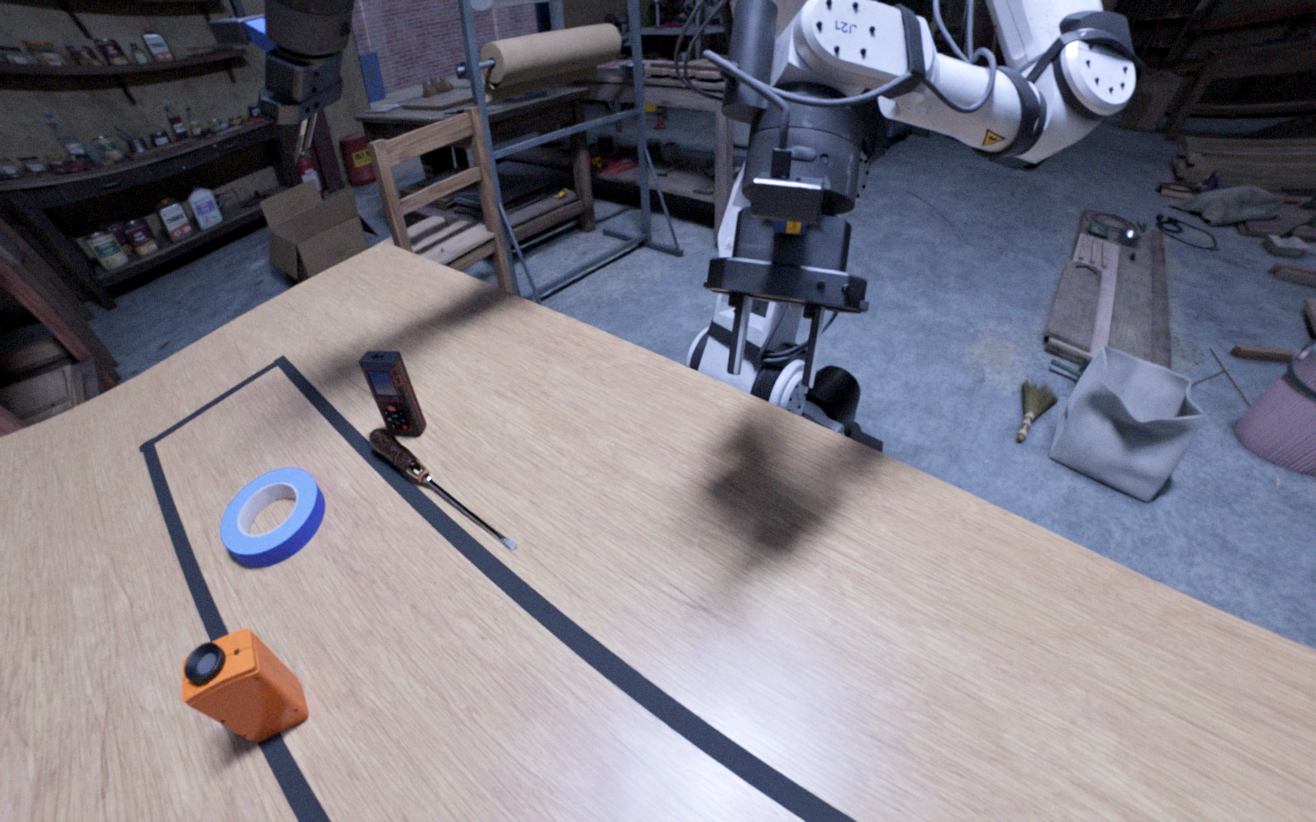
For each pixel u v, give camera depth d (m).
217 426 0.717
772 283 0.397
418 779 0.370
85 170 2.625
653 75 2.517
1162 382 1.382
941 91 0.384
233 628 0.467
